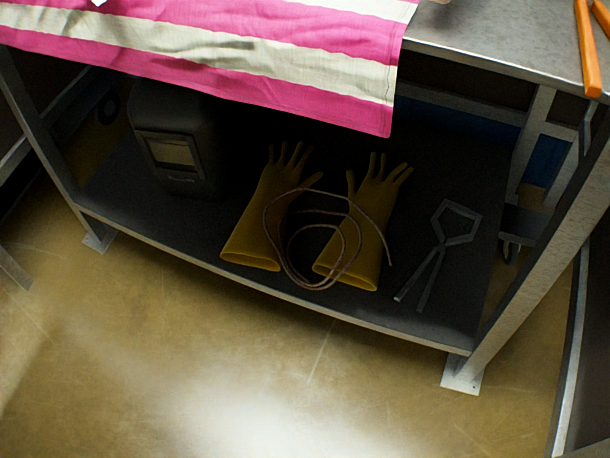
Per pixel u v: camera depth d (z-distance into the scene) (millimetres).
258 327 1031
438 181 1081
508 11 344
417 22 324
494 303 1091
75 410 832
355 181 1057
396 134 1175
